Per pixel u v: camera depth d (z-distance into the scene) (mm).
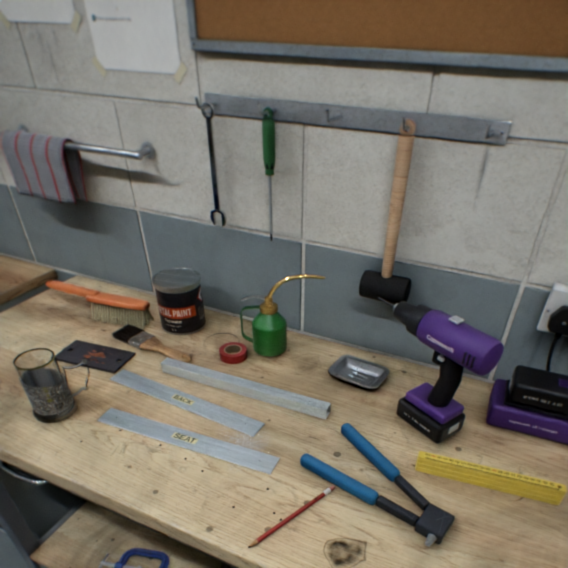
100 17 897
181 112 942
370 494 730
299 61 799
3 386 954
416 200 851
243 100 872
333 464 809
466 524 719
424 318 775
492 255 852
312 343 1106
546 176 747
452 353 743
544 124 710
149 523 735
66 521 1484
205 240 1102
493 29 664
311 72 801
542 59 657
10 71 1056
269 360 1048
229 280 1142
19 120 1126
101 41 924
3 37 1012
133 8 862
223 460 810
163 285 1049
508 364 963
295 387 974
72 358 1025
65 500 1723
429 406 839
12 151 1092
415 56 716
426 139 788
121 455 814
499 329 928
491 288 887
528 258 829
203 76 882
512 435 876
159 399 933
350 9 720
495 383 923
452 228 853
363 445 815
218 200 984
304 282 1058
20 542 1343
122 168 1081
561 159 726
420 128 777
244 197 994
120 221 1178
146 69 919
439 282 923
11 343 1077
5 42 1017
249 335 1127
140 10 859
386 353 1077
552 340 897
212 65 863
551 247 804
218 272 1142
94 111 1024
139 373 999
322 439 856
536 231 799
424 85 745
